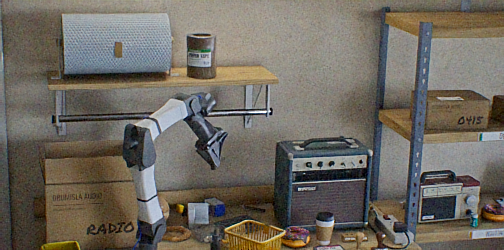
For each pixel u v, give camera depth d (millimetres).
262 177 3554
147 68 3127
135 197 3040
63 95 3098
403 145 3665
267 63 3434
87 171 2976
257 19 3379
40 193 3357
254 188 3517
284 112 3503
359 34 3492
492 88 3693
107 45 3037
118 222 3050
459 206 3460
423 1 3519
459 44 3605
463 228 3397
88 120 3122
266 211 3459
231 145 3487
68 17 3048
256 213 3435
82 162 2962
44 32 3205
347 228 3311
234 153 3499
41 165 2964
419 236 3333
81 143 3141
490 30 3179
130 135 2831
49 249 2891
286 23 3410
